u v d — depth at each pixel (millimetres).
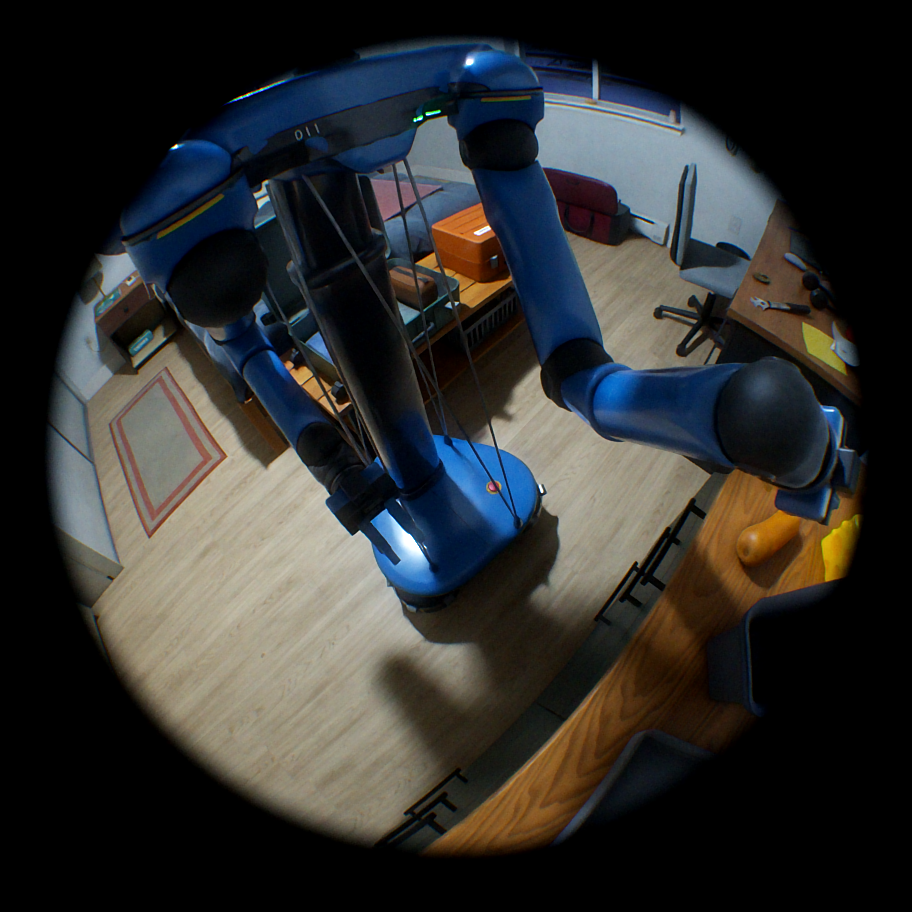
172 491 1712
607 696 400
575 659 971
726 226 1988
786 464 179
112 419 2125
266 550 1502
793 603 306
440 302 1305
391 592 1370
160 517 1633
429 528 1203
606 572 1321
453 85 364
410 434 1039
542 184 462
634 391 325
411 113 343
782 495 258
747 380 193
